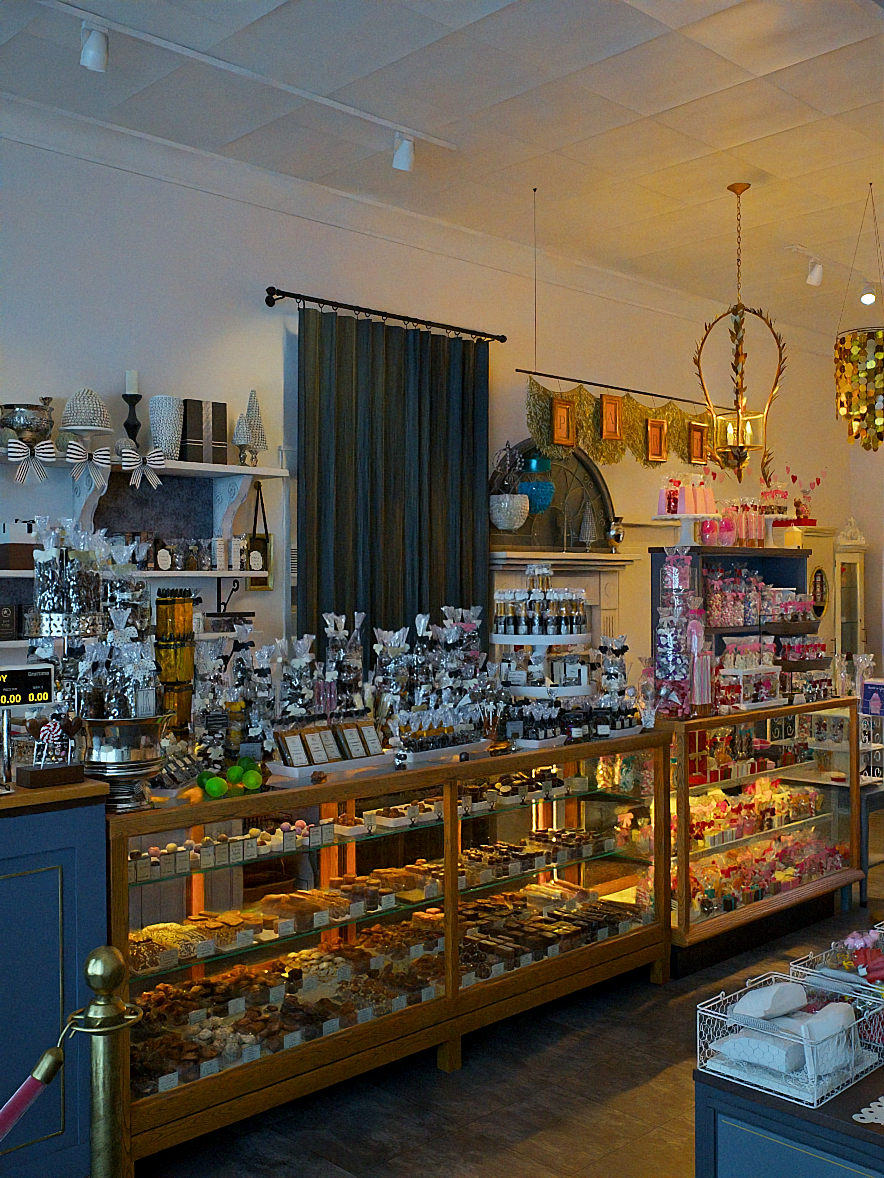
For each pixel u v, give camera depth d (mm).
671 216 6558
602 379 7796
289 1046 3392
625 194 6195
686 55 4553
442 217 6550
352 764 3733
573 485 7561
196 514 5618
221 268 5721
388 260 6476
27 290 5039
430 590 6571
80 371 5210
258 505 5876
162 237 5494
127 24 4271
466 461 6708
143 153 5366
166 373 5511
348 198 6134
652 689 4571
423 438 6461
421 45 4451
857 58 4600
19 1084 2788
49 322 5108
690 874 4982
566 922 4465
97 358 5266
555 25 4294
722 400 8801
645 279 7901
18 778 2879
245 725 3805
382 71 4688
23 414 4782
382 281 6445
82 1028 1891
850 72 4707
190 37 4377
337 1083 3724
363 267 6350
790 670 5465
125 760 3009
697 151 5586
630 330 8008
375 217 6335
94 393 5055
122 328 5352
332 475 6004
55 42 4404
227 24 4274
